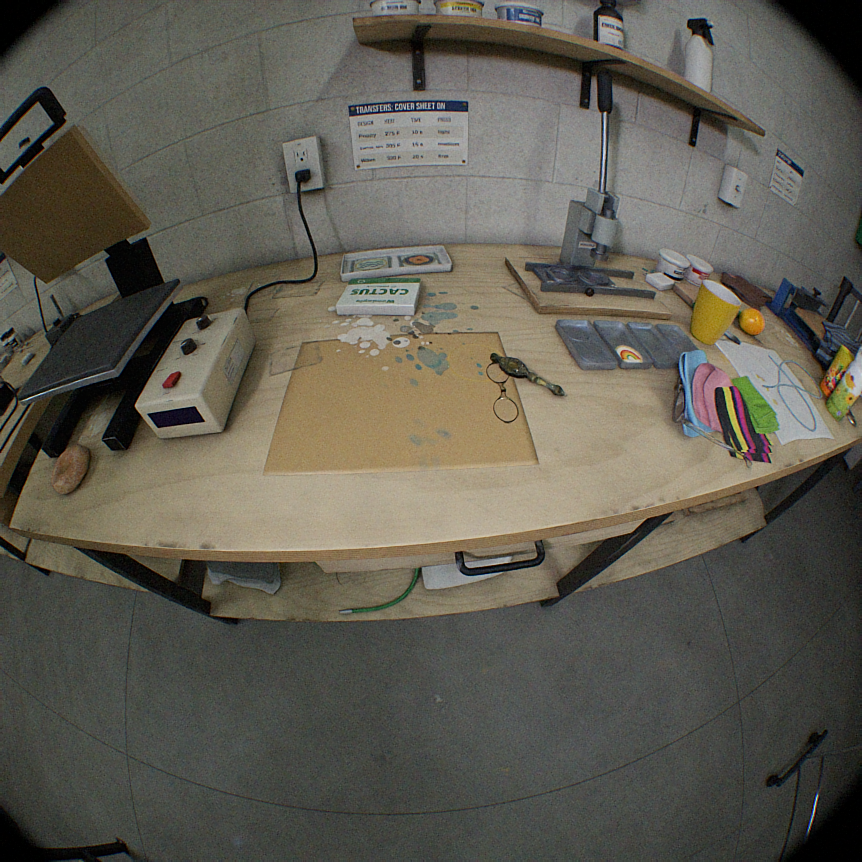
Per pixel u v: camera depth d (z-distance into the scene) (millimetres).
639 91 398
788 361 486
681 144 481
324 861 451
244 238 672
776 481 1193
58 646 774
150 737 653
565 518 316
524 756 703
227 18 236
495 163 593
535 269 595
